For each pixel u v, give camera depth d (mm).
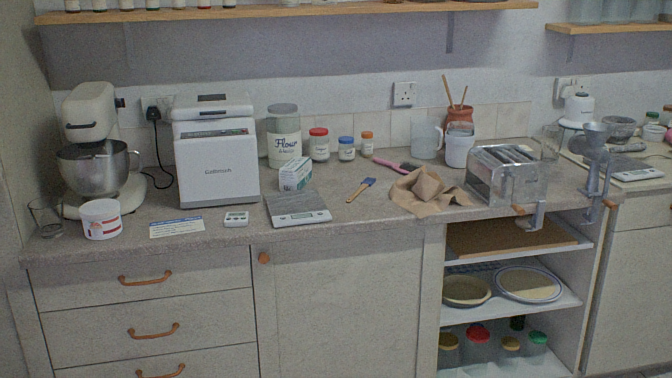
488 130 2312
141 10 1777
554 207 1771
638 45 2322
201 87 2012
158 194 1841
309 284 1742
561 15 2200
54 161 1869
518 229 2027
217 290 1673
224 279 1664
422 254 1789
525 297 2053
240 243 1586
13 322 1582
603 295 2040
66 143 1977
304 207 1689
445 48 2150
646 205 1925
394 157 2146
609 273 2006
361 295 1799
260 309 1729
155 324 1672
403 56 2127
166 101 1972
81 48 1881
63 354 1644
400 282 1812
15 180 1503
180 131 1708
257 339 1793
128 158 1698
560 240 1947
